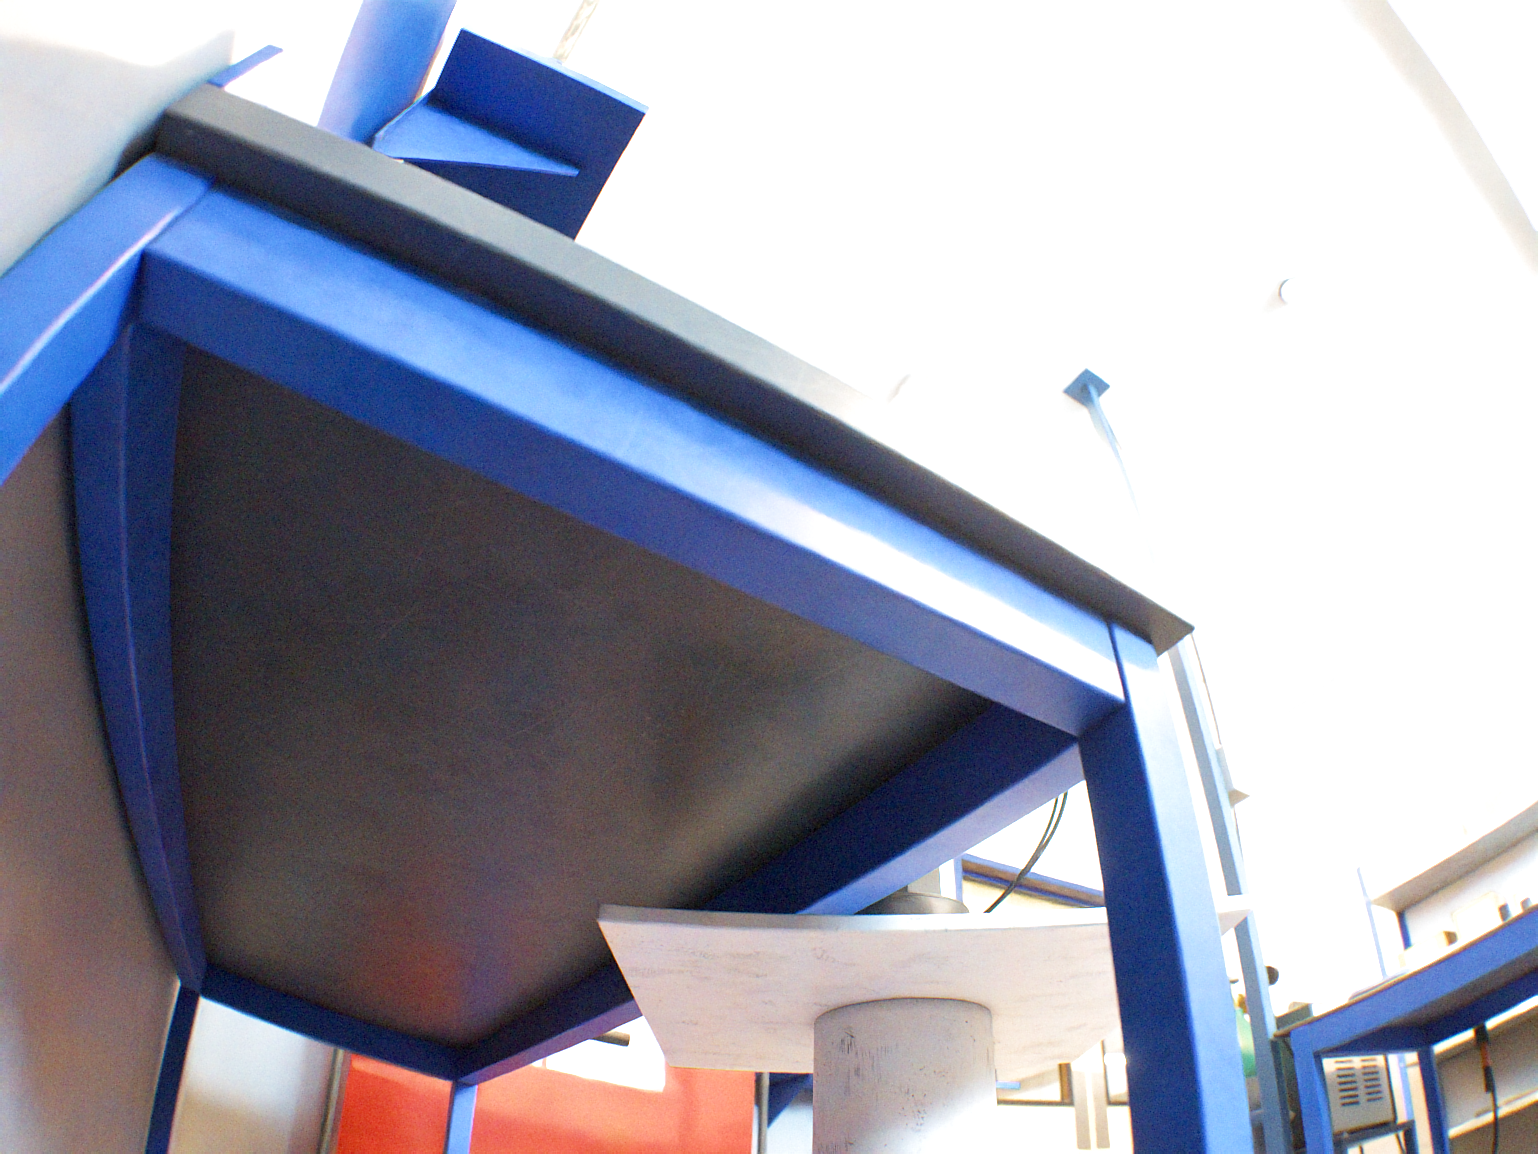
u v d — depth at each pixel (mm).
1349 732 3748
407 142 636
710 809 628
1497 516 3064
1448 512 3069
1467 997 1421
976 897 3425
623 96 724
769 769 585
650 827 652
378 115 612
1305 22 1779
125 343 270
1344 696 3852
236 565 451
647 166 2256
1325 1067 1494
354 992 1136
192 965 994
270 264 274
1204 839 4309
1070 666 414
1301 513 3124
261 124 281
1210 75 1954
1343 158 2066
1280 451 2909
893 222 2378
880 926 518
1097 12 1867
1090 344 2646
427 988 1057
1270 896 3785
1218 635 3670
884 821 576
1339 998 3182
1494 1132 1286
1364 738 3655
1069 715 433
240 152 274
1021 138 2163
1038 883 3525
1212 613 3563
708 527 344
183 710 573
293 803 669
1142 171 2200
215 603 477
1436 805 3154
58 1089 482
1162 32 1883
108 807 578
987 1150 557
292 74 391
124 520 343
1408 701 3494
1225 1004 332
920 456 402
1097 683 420
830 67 2041
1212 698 4018
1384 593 3448
